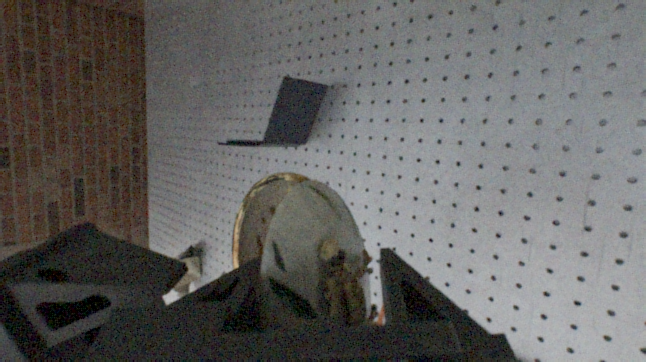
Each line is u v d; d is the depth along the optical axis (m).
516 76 0.347
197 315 0.084
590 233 0.314
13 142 1.733
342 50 0.493
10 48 1.681
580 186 0.317
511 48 0.348
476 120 0.375
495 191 0.367
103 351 0.079
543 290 0.342
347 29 0.485
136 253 0.140
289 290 0.113
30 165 1.796
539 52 0.332
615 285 0.314
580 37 0.310
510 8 0.346
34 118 1.783
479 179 0.377
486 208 0.374
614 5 0.294
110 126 2.056
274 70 0.597
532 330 0.351
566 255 0.328
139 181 2.219
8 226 1.759
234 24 0.668
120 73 2.056
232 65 0.681
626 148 0.294
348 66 0.488
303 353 0.074
